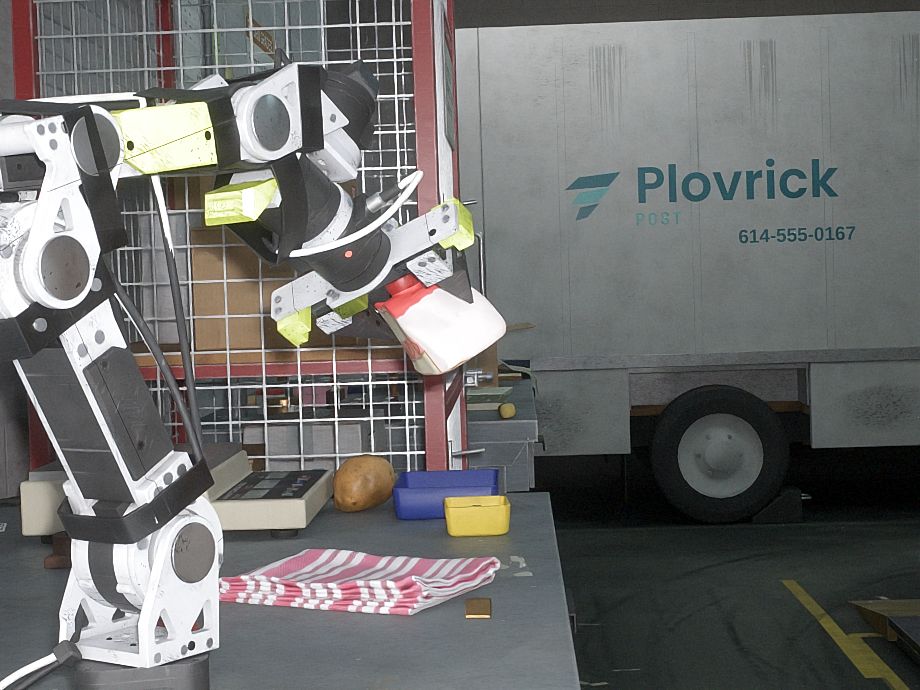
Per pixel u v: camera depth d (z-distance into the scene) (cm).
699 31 738.0
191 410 99.6
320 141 107.3
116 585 96.9
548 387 747.0
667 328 744.0
